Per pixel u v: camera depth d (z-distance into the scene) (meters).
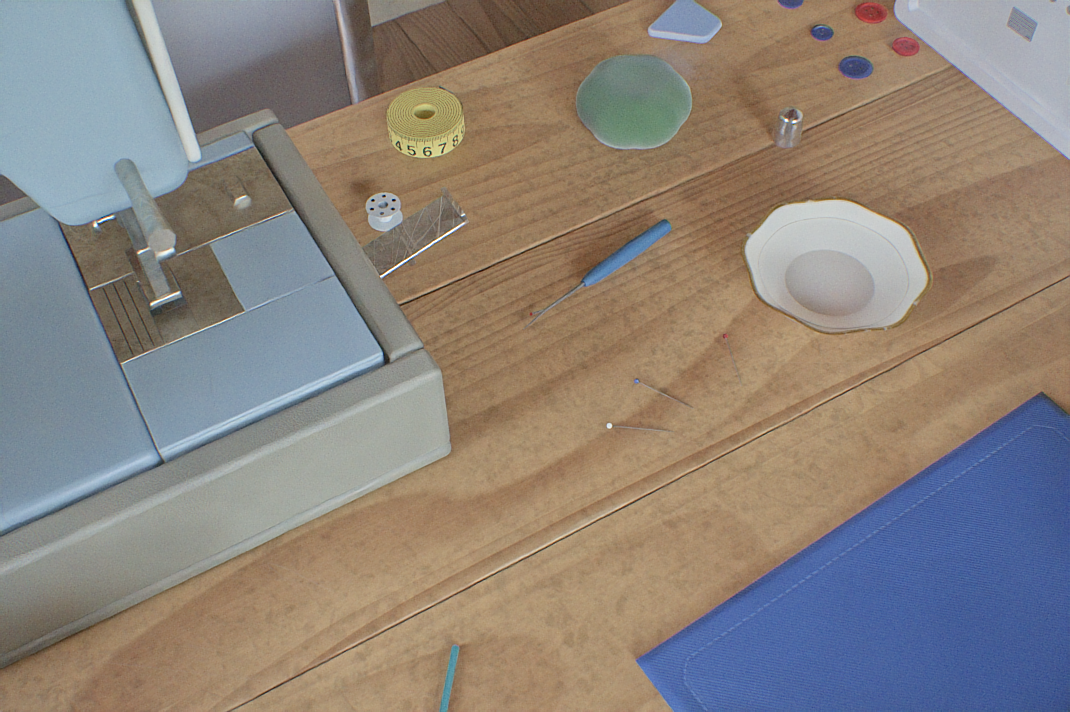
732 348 0.598
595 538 0.533
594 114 0.673
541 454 0.562
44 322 0.518
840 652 0.495
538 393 0.584
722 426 0.569
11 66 0.371
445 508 0.545
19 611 0.472
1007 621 0.502
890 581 0.515
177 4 0.779
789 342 0.600
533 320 0.608
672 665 0.493
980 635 0.498
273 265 0.536
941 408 0.573
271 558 0.531
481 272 0.635
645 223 0.654
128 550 0.480
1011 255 0.633
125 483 0.471
